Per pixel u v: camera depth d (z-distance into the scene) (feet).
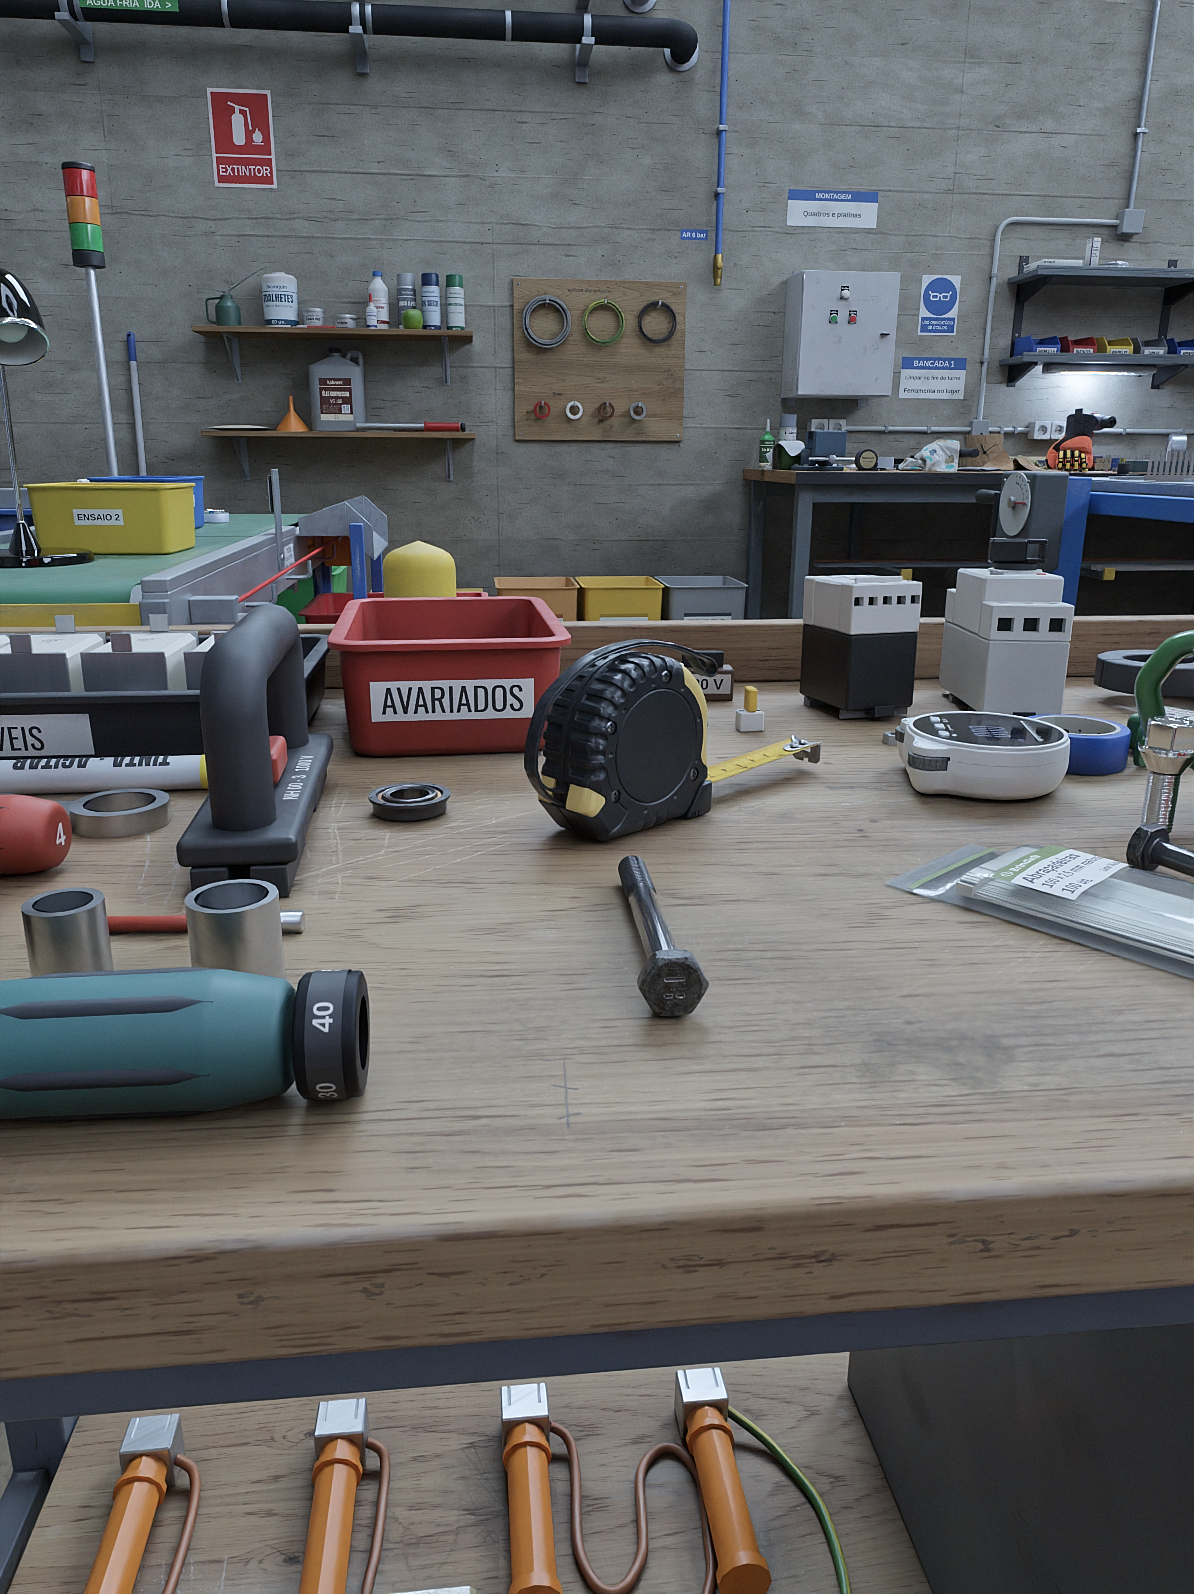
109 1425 2.667
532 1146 0.800
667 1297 0.750
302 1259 0.710
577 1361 0.884
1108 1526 1.617
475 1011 0.994
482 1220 0.724
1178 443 13.332
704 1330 0.889
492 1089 0.872
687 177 13.071
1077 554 7.285
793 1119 0.835
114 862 1.349
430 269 13.050
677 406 13.744
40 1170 0.770
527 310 13.156
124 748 1.708
